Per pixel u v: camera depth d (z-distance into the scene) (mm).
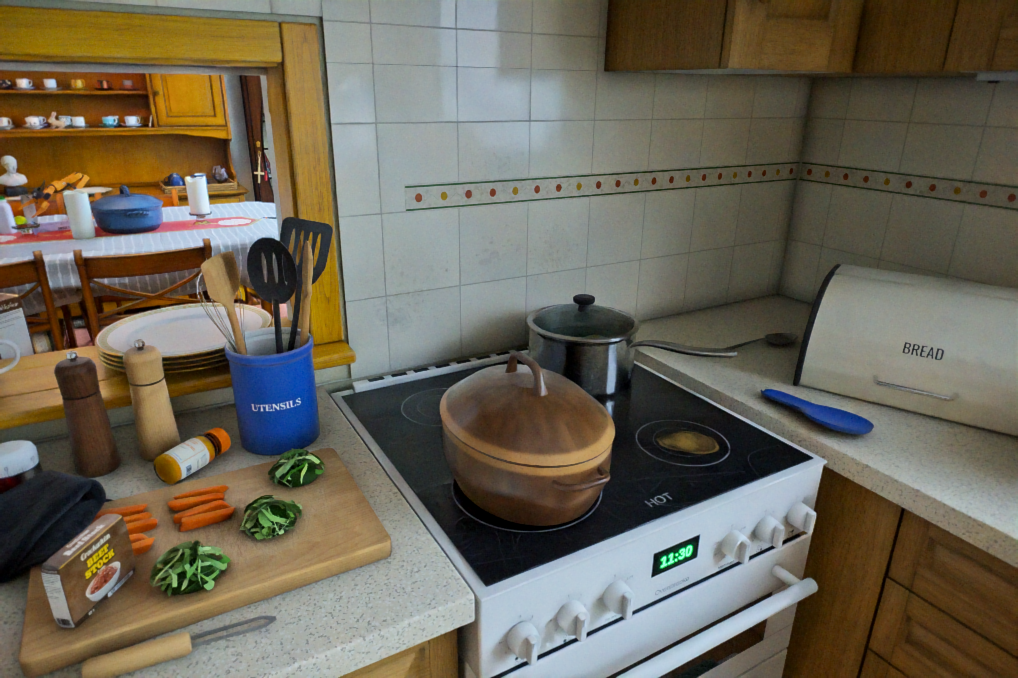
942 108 1366
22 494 790
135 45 901
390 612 691
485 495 821
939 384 1106
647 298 1553
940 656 969
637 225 1467
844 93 1541
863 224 1554
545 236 1352
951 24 1049
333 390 1229
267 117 1147
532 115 1250
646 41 1190
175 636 630
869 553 1040
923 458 997
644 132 1396
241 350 930
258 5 967
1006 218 1299
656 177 1451
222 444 961
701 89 1437
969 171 1342
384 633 669
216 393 1122
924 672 994
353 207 1133
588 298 1202
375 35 1063
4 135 3757
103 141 4215
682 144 1459
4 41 833
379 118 1107
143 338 1104
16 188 3948
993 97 1284
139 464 952
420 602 705
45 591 622
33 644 618
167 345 1075
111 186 4301
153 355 920
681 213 1522
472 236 1267
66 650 614
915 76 1368
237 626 670
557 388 864
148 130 4097
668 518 862
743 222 1637
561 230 1367
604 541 816
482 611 732
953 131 1355
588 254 1423
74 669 618
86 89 4088
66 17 856
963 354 1096
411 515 848
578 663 842
